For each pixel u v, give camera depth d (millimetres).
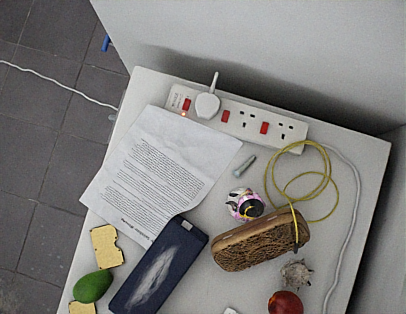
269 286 1033
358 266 1038
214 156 1058
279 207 1045
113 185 1052
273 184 1053
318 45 817
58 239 2020
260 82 1143
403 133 1114
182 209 1038
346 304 1029
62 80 2083
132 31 1048
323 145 1047
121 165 1056
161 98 1070
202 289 1032
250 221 1046
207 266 1037
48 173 2046
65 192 2039
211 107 1006
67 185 2041
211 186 1051
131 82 1073
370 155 1059
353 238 1042
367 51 777
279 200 1050
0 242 2018
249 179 1054
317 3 670
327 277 1034
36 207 2032
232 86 1256
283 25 781
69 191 2039
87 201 1050
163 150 1058
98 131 2063
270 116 1033
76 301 1023
